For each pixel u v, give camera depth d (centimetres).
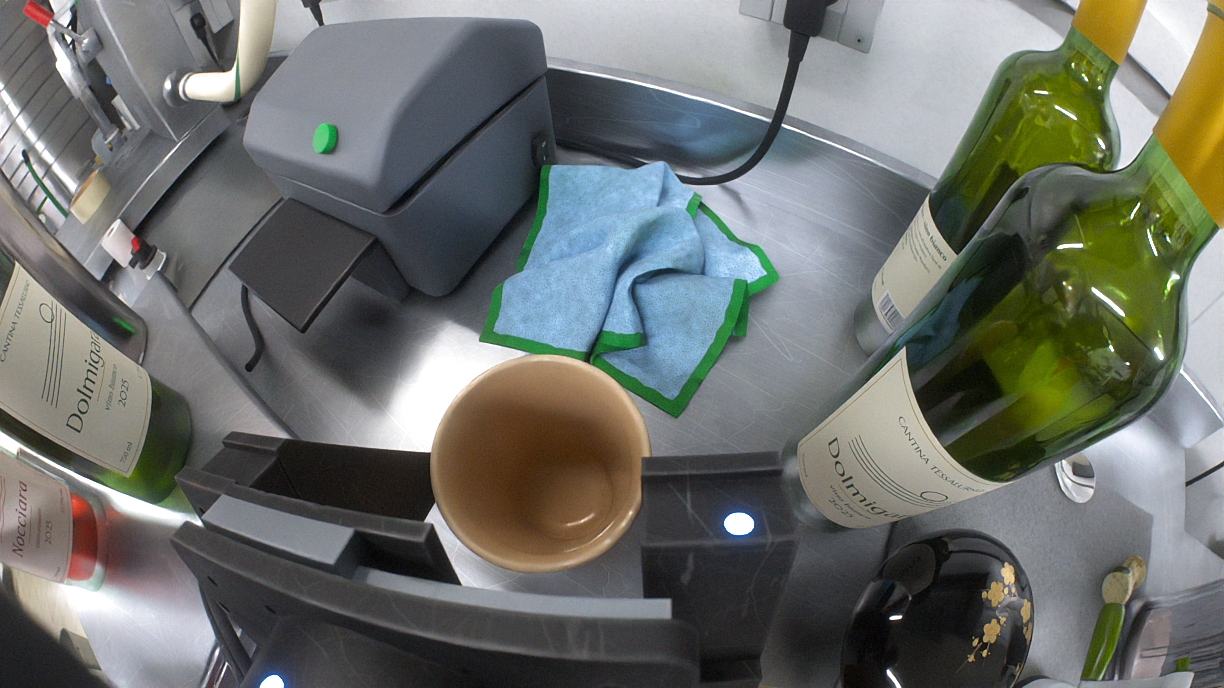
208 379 19.3
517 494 22.7
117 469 11.9
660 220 28.5
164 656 10.9
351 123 20.2
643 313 28.5
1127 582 13.1
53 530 8.7
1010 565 13.0
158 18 28.0
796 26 19.3
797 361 28.1
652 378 27.8
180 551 5.3
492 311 30.4
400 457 14.0
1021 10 13.9
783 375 27.7
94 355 11.1
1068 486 20.6
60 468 15.4
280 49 51.6
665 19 29.1
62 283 12.3
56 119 64.0
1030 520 20.4
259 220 38.6
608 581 22.2
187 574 13.7
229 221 38.2
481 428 18.6
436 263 28.1
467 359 29.2
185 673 10.8
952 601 12.6
